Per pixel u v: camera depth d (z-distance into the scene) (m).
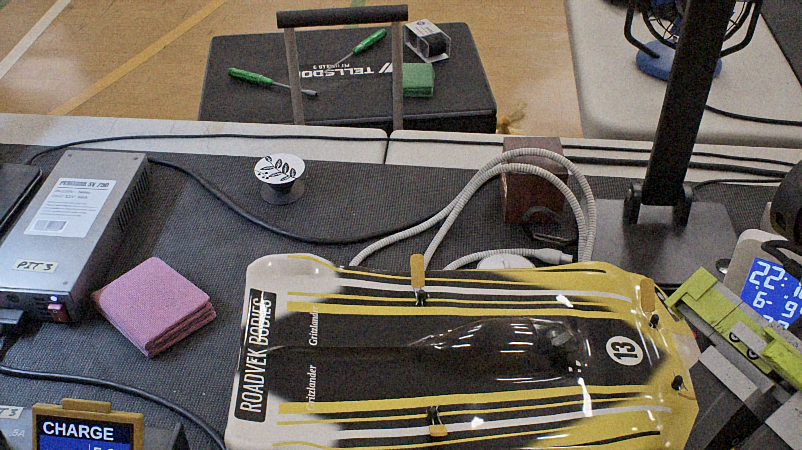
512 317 0.551
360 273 0.597
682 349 0.575
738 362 0.445
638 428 0.498
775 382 0.433
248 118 1.383
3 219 0.792
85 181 0.787
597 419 0.506
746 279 0.643
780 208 0.468
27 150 0.899
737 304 0.464
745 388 0.426
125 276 0.716
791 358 0.407
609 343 0.558
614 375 0.537
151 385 0.651
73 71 2.478
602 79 1.014
